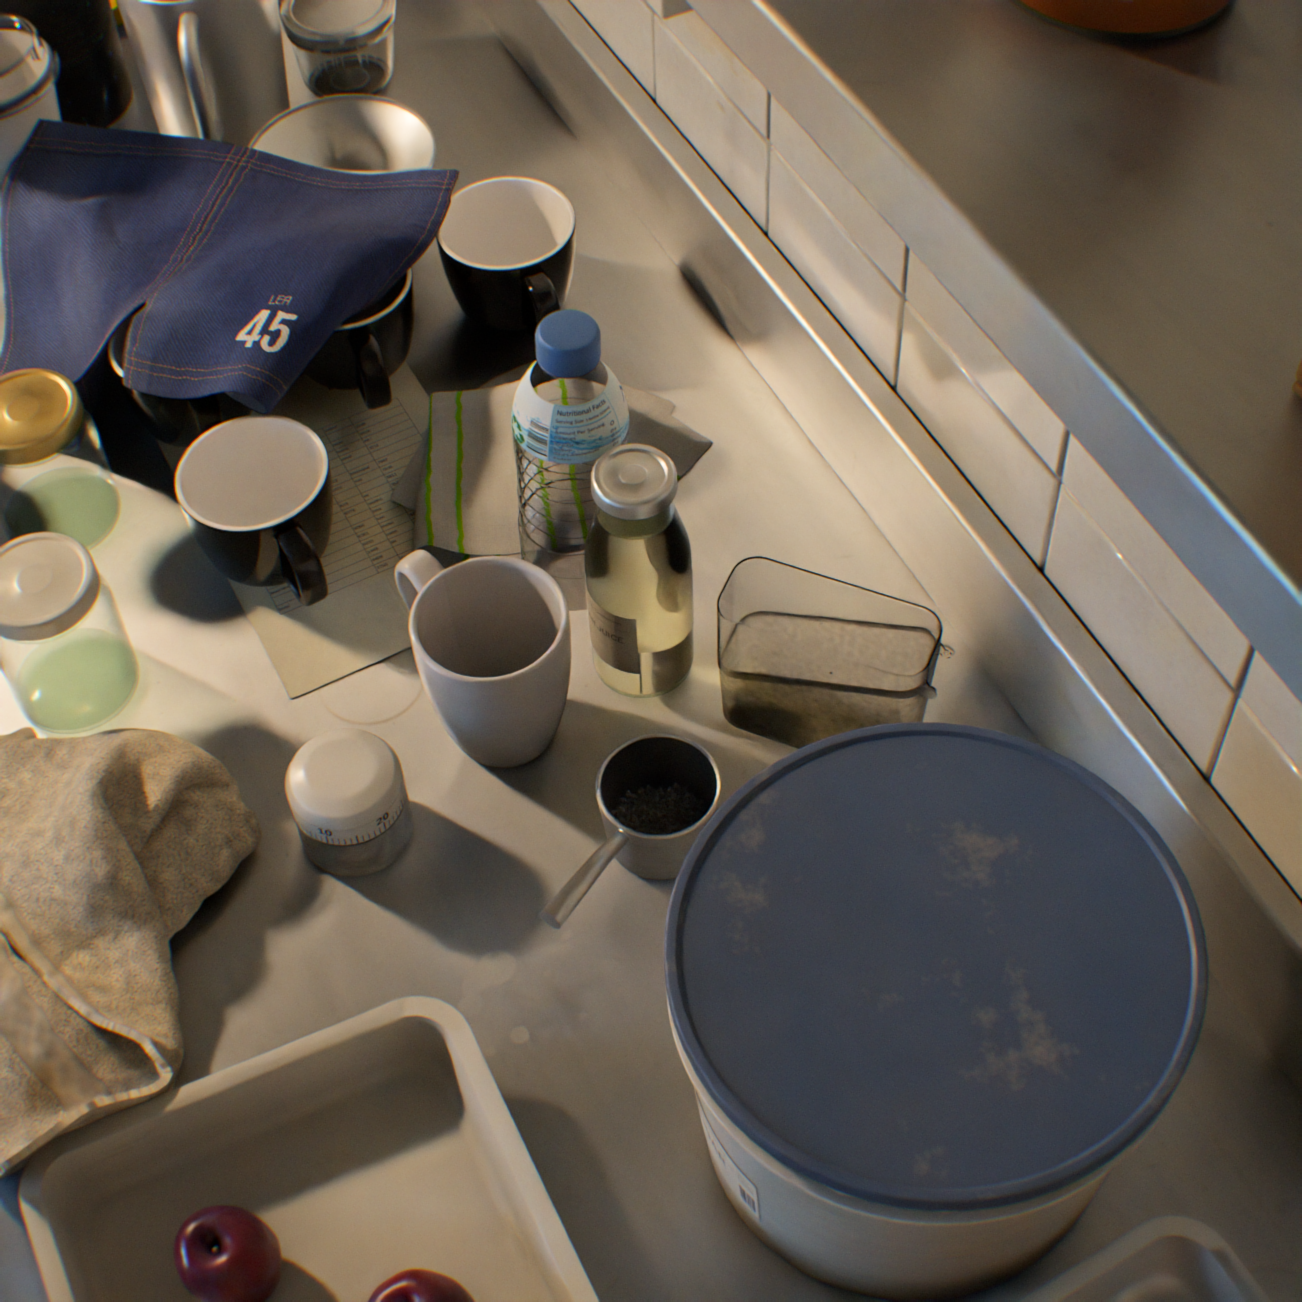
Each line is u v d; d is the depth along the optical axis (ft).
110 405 4.309
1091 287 1.619
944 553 3.778
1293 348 1.573
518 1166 3.113
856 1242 2.869
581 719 3.779
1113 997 2.793
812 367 4.013
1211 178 1.698
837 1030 2.779
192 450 3.900
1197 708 3.264
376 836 3.506
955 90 1.776
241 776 3.724
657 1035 3.386
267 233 4.210
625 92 4.426
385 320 4.118
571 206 4.292
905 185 1.743
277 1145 3.268
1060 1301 2.956
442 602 3.604
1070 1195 2.702
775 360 4.180
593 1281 3.129
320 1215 3.192
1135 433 1.552
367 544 4.045
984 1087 2.719
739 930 2.878
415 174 4.385
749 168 4.095
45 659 3.901
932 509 3.751
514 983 3.452
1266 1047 3.323
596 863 3.394
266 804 3.685
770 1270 3.131
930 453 3.755
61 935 3.406
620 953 3.482
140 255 4.237
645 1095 3.320
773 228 4.105
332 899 3.562
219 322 3.987
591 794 3.679
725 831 2.978
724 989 2.823
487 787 3.694
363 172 4.454
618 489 3.424
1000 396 3.482
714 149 4.225
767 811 2.997
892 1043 2.764
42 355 4.373
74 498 4.151
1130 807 2.972
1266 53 1.804
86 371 4.025
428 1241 3.162
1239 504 1.477
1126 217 1.670
